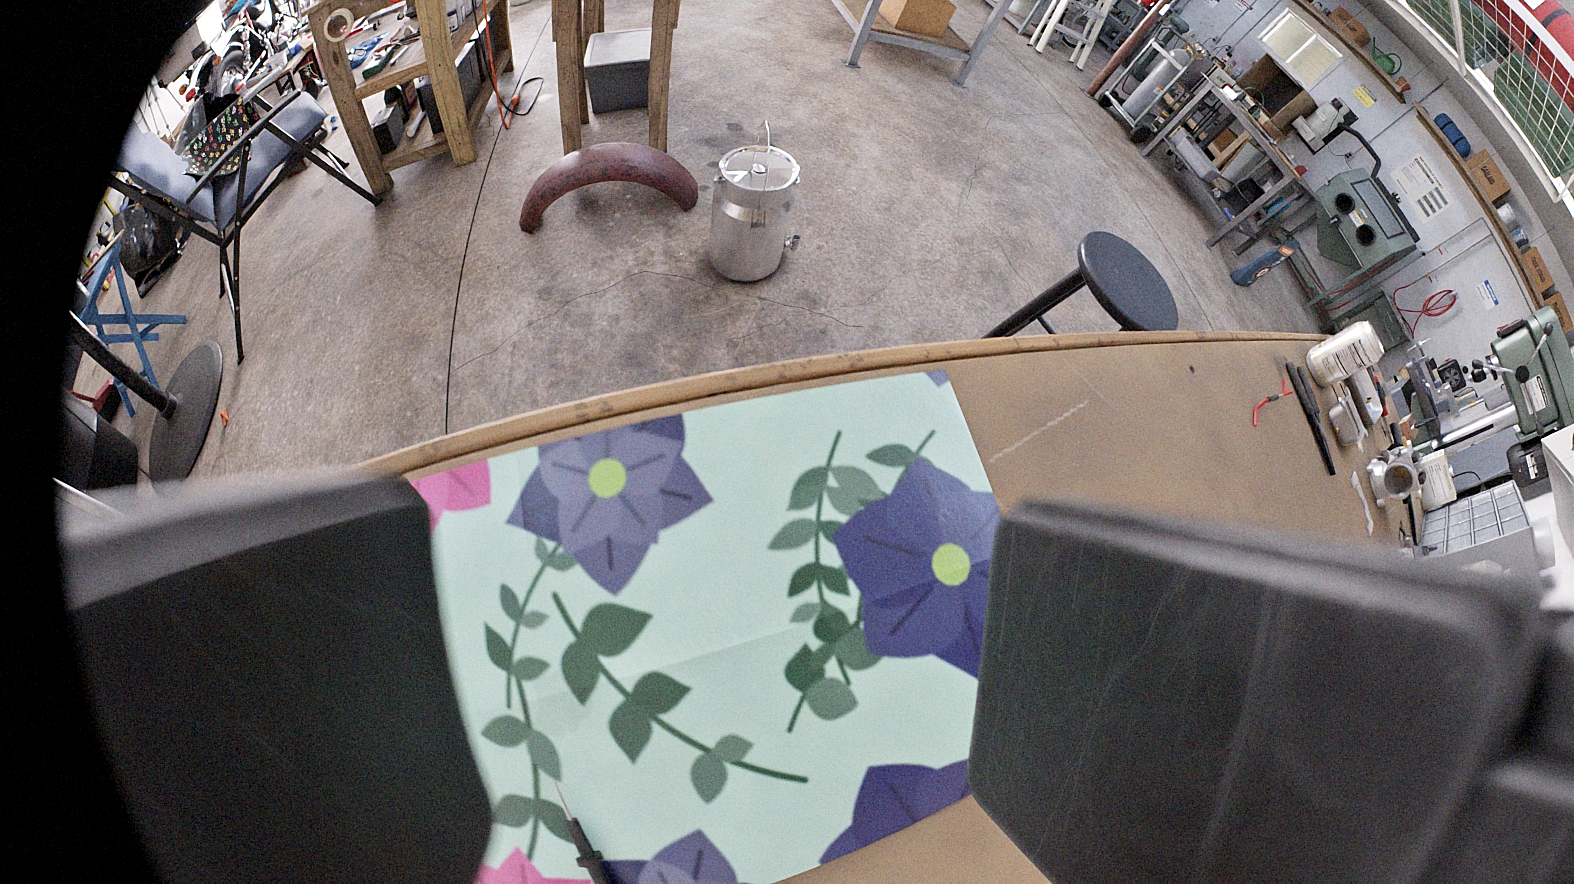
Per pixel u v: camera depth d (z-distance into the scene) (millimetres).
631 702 160
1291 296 3382
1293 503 404
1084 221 2076
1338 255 3038
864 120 1723
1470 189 1732
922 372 264
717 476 204
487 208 986
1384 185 2561
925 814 189
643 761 154
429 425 798
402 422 762
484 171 1003
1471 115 1333
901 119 1823
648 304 1127
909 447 245
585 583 167
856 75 1852
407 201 852
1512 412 661
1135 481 305
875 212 1540
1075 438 294
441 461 155
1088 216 2114
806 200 1443
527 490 167
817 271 1364
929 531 235
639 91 1239
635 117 1297
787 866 159
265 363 514
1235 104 2118
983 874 187
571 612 161
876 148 1676
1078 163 2328
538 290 1007
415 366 805
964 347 282
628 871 133
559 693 149
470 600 143
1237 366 433
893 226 1548
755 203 997
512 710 137
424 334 831
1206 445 357
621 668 163
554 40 726
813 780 177
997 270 1672
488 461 162
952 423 260
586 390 1001
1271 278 3243
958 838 190
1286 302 3219
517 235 1013
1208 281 2494
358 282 737
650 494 189
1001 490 260
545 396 953
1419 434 993
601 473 183
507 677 141
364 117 526
